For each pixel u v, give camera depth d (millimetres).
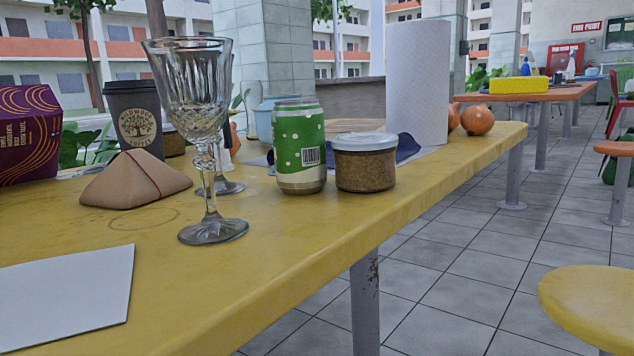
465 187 3050
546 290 778
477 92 2583
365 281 1016
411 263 1869
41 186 604
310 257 310
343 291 1657
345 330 1399
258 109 814
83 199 482
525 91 2202
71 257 317
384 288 1662
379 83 3257
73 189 573
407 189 475
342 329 1406
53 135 591
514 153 2464
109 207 462
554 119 6707
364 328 1054
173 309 246
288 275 287
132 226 401
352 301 1058
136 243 356
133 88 640
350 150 448
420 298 1572
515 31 6497
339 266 340
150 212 444
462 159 622
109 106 657
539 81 2158
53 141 600
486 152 690
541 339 1294
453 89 4431
